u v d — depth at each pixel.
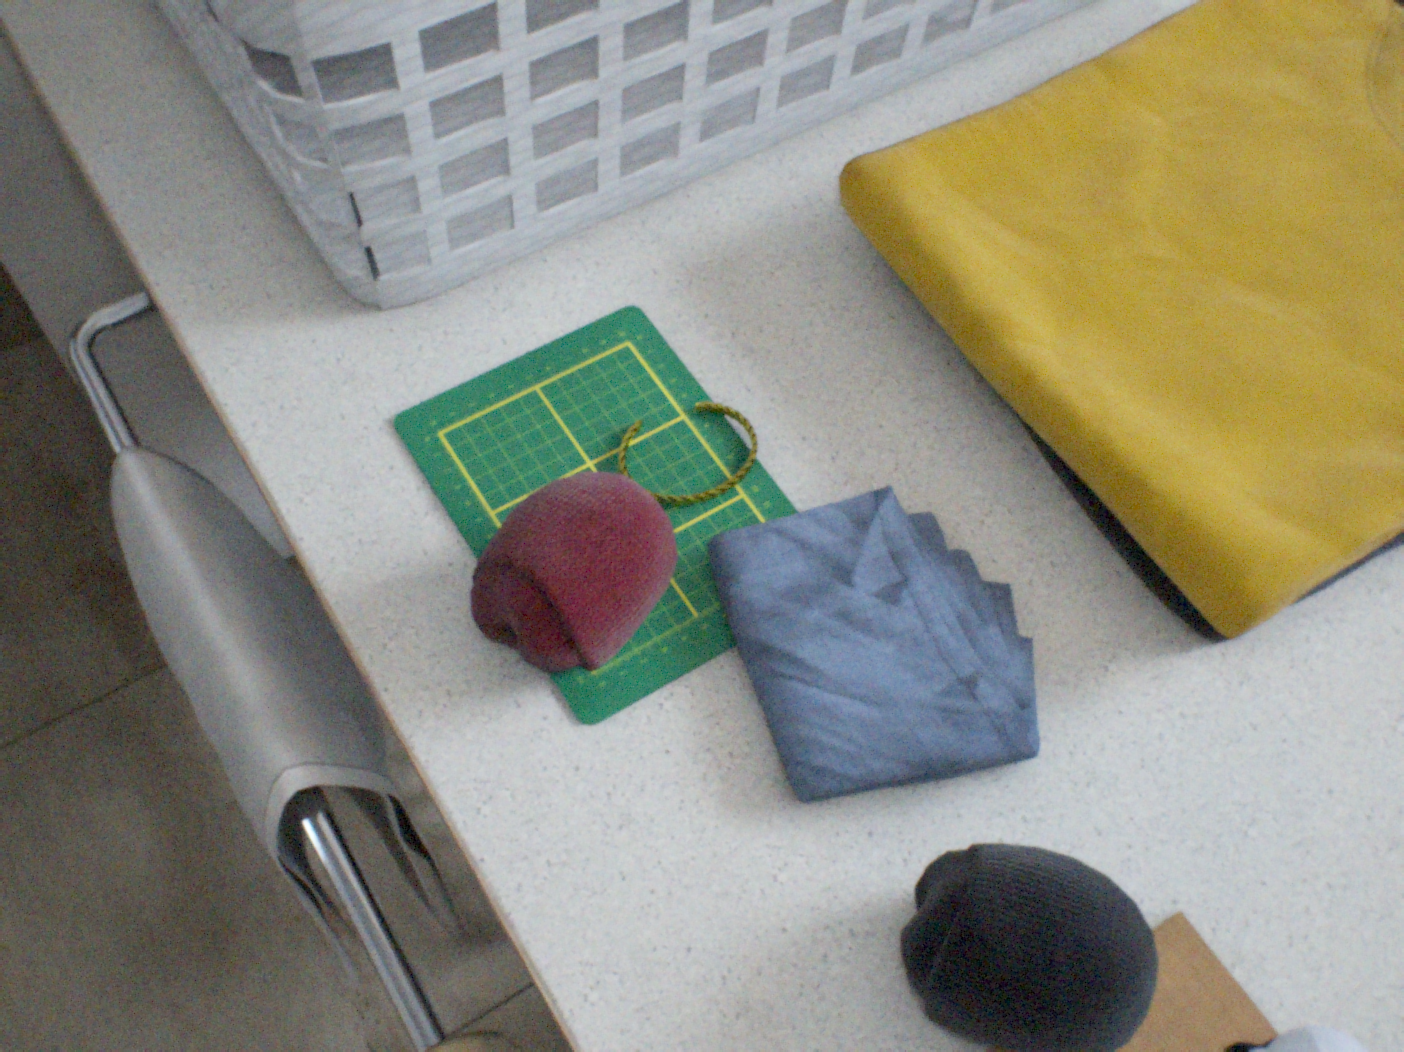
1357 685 0.583
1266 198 0.661
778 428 0.642
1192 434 0.593
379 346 0.660
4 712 1.411
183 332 0.661
